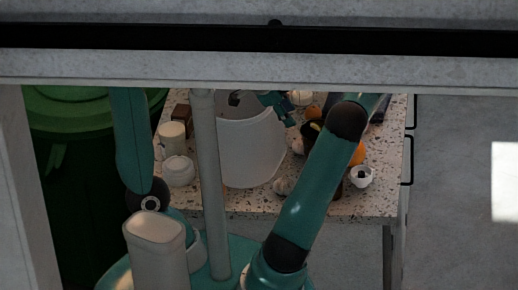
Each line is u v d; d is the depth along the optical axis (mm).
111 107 3204
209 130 3039
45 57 1968
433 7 1833
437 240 4813
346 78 1922
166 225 2992
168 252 2957
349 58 1901
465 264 4705
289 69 1925
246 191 3664
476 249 4762
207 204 3166
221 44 1869
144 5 1892
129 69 1961
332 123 2976
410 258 4748
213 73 1946
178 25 1862
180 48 1881
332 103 3930
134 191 3261
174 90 4062
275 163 3707
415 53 1836
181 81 1959
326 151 2993
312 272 3718
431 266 4708
